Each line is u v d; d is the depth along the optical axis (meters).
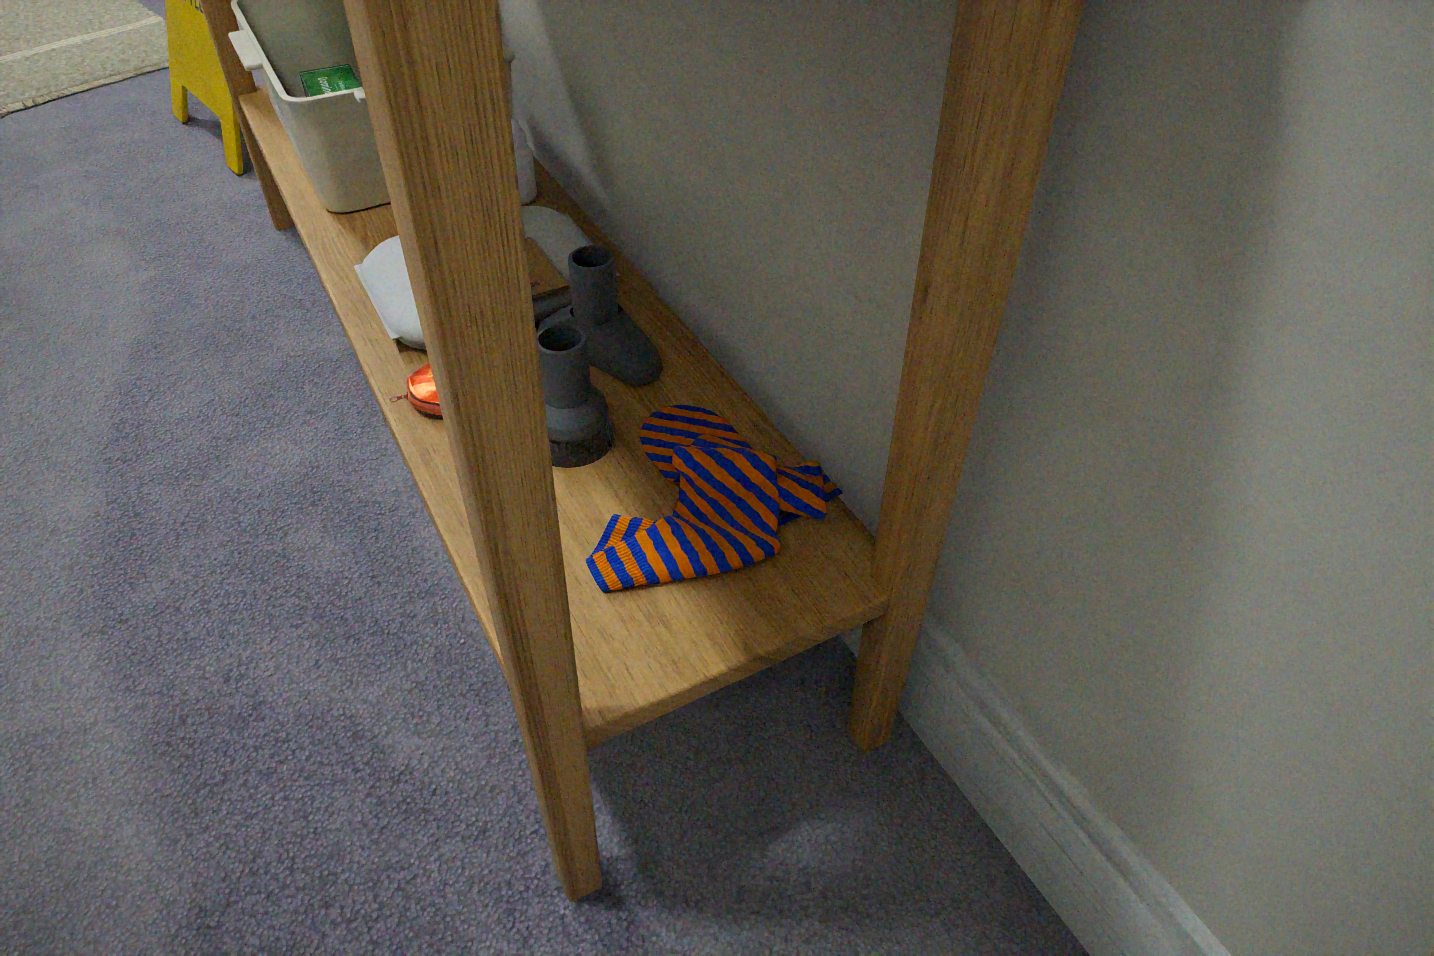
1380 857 0.481
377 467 1.081
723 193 0.876
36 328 1.260
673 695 0.642
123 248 1.401
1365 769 0.473
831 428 0.840
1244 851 0.564
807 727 0.853
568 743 0.603
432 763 0.823
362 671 0.889
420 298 0.390
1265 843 0.547
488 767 0.822
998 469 0.654
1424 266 0.375
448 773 0.817
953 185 0.494
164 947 0.712
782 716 0.861
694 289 1.000
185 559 0.981
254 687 0.875
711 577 0.712
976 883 0.755
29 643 0.905
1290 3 0.388
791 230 0.792
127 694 0.867
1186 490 0.517
